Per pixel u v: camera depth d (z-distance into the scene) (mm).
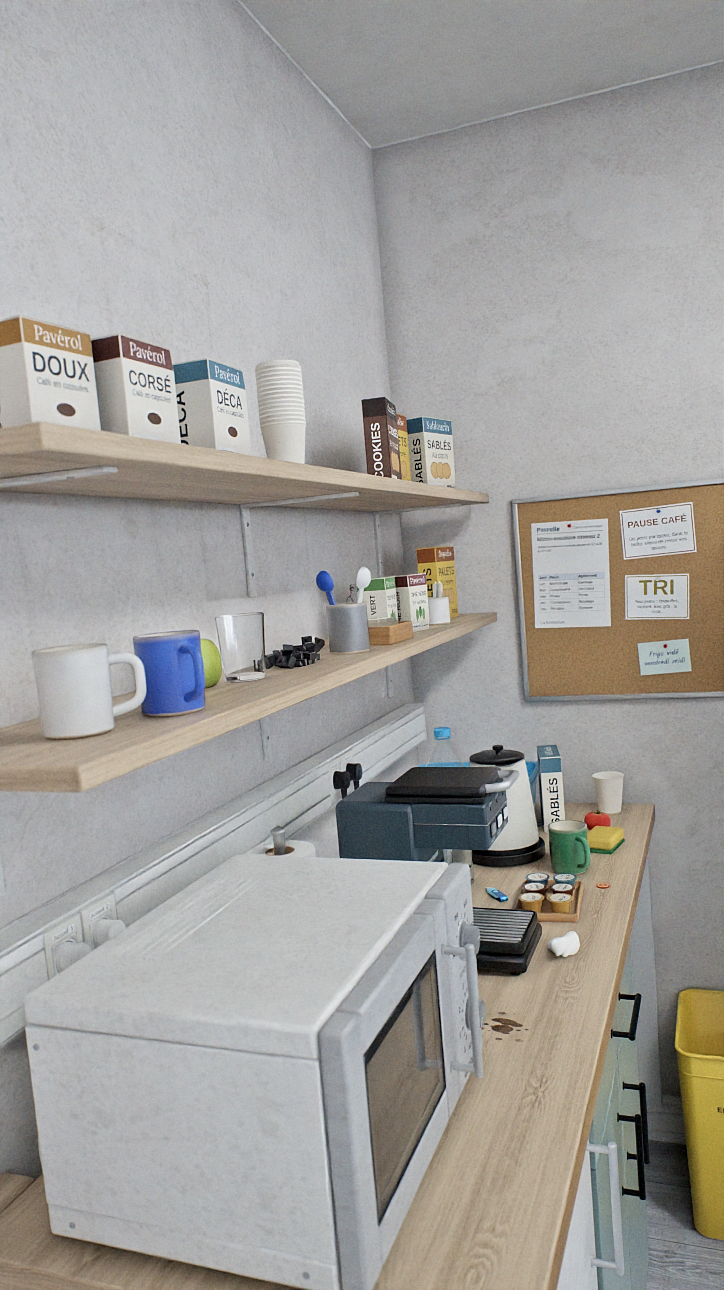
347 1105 802
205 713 1071
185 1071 857
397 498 1868
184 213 1535
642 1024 2376
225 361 1644
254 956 966
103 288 1319
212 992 892
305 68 2012
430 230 2399
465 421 2425
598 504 2323
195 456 1030
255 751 1684
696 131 2159
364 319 2324
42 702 971
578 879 1841
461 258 2380
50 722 968
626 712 2368
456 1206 949
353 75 2057
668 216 2200
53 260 1220
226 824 1476
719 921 2348
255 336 1757
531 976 1443
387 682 2358
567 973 1443
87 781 831
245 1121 841
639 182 2214
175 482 1176
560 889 1705
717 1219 2060
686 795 2340
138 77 1426
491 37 1950
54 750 912
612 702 2377
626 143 2214
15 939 1047
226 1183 856
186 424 1183
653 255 2222
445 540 2480
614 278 2258
